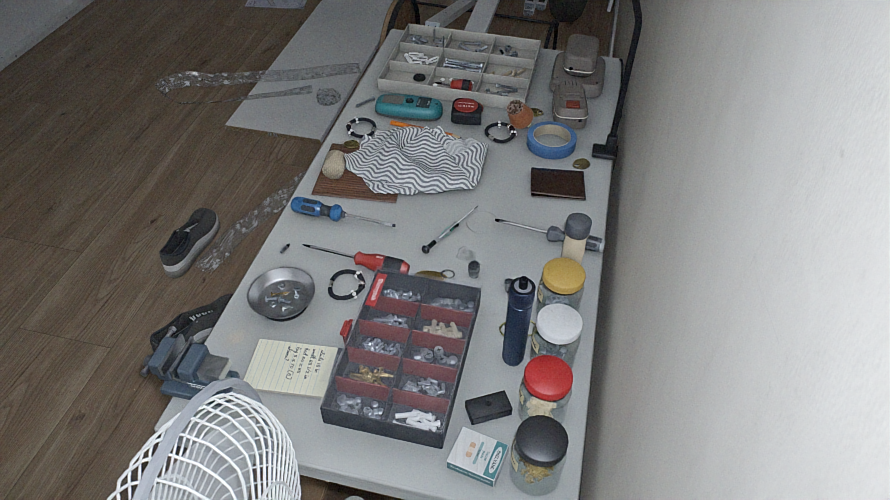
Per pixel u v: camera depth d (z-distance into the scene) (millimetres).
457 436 987
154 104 2857
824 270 298
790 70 398
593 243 1234
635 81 1499
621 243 1183
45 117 2782
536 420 899
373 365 1062
